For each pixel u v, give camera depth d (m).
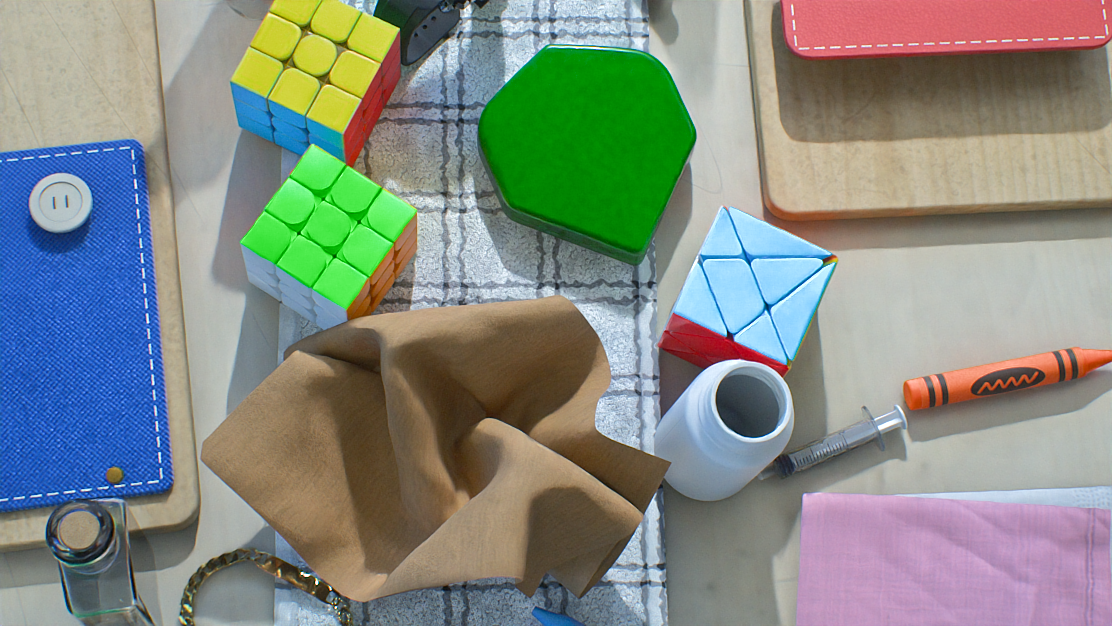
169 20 1.103
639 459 0.996
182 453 1.029
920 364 1.075
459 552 0.973
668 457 1.027
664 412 1.062
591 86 1.079
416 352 0.998
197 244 1.072
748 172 1.098
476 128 1.092
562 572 1.016
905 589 1.035
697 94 1.108
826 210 1.081
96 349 1.036
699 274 1.021
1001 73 1.106
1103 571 1.046
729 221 1.029
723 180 1.096
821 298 1.024
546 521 0.991
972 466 1.063
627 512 0.994
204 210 1.077
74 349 1.036
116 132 1.071
